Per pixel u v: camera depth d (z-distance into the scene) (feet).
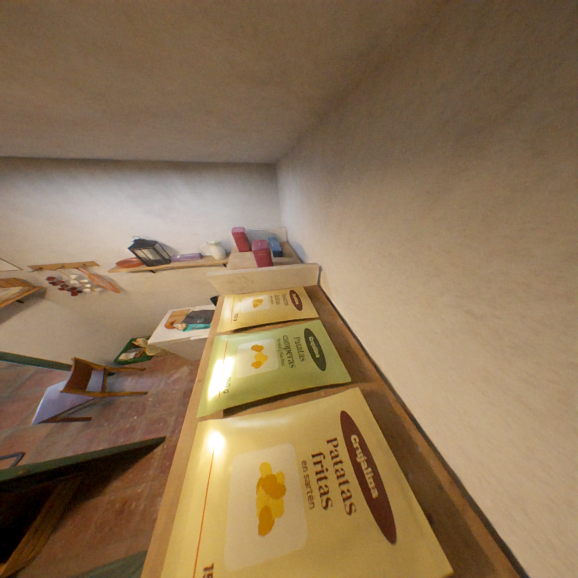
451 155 0.479
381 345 1.058
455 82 0.435
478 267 0.478
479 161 0.425
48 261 3.795
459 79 0.427
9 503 2.913
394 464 0.699
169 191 3.199
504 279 0.430
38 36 0.501
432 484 0.687
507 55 0.348
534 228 0.365
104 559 2.985
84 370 4.293
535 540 0.494
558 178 0.323
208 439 0.764
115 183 2.943
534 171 0.348
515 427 0.479
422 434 0.873
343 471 0.636
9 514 3.259
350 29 0.482
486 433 0.560
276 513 0.551
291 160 2.076
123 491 3.653
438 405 0.729
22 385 5.621
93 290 4.423
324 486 0.602
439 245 0.569
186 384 5.637
